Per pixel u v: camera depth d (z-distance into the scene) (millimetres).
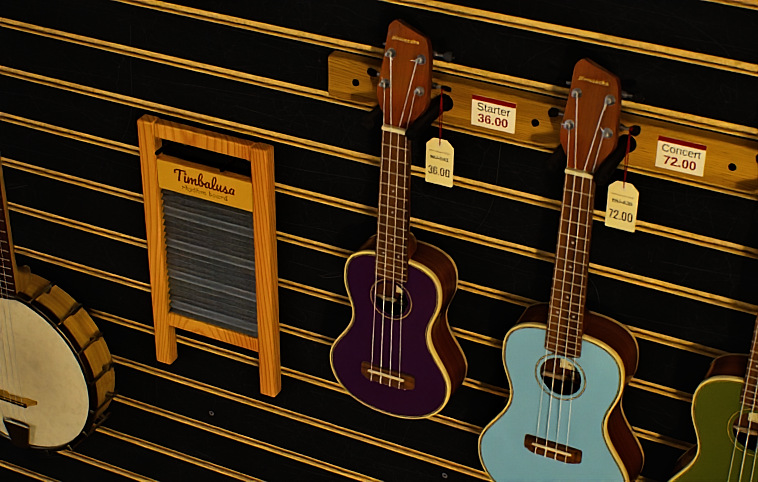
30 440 2416
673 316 1917
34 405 2365
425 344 1977
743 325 1878
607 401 1892
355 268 1973
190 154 2141
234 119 2077
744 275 1845
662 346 1945
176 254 2206
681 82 1762
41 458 2612
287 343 2231
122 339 2382
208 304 2217
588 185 1766
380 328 1998
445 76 1887
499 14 1840
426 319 1959
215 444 2402
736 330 1886
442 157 1881
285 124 2043
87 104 2182
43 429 2389
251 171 2054
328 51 1957
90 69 2149
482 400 2119
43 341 2293
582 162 1764
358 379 2053
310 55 1972
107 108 2169
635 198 1789
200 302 2223
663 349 1947
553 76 1831
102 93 2179
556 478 1980
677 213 1845
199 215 2143
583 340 1869
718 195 1809
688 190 1824
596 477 1951
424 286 1937
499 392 2105
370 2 1895
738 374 1807
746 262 1835
